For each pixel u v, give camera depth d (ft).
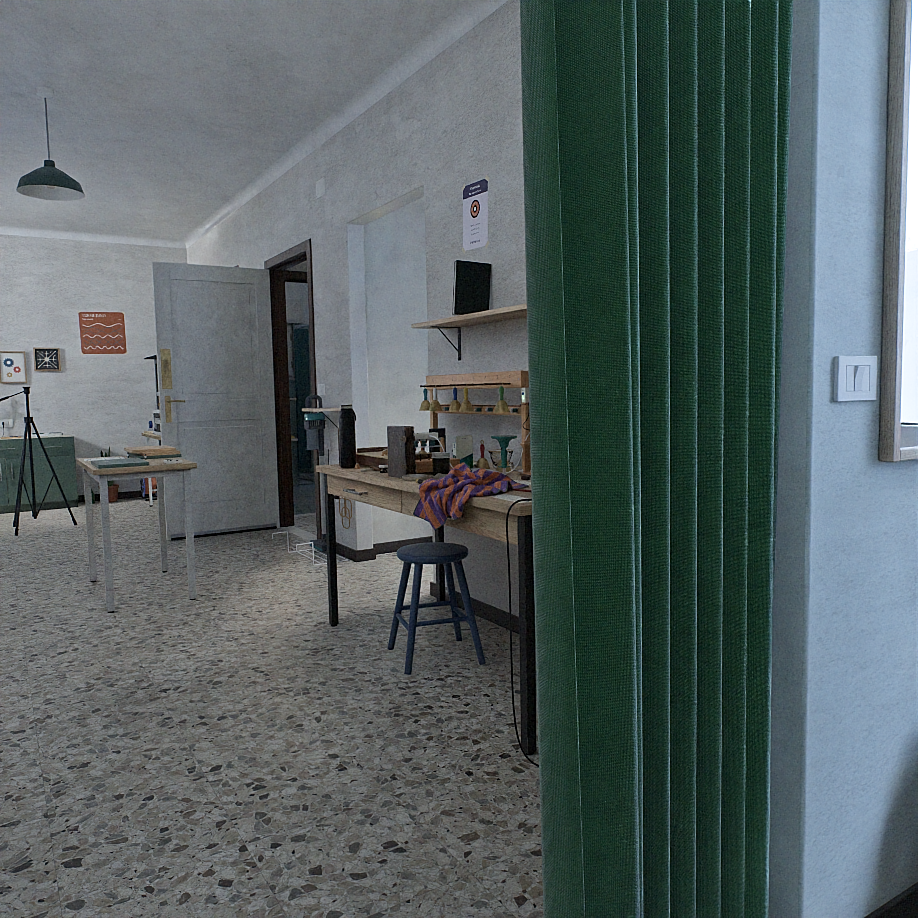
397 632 11.354
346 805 6.620
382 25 11.625
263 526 20.103
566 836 3.440
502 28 10.655
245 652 10.609
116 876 5.703
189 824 6.376
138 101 14.414
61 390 25.814
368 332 16.447
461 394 12.174
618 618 3.499
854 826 4.632
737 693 3.973
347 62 12.900
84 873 5.747
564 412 3.303
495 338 11.266
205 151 17.443
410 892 5.452
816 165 4.053
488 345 11.434
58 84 13.560
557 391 3.322
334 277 16.258
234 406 19.523
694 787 3.793
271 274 19.980
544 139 3.294
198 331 18.959
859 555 4.484
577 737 3.371
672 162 3.602
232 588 14.140
